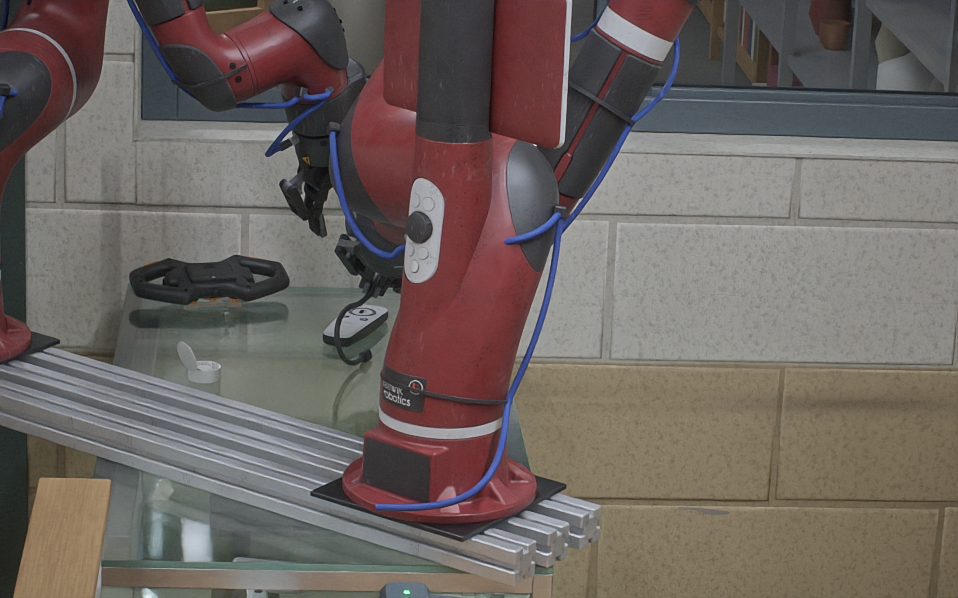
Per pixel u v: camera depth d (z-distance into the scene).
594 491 3.984
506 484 2.989
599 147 3.211
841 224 3.894
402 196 2.983
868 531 4.035
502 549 2.870
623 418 3.953
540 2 2.793
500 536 2.900
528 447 3.956
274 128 3.855
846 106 3.937
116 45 3.737
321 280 3.860
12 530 3.928
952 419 3.993
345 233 3.842
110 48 3.738
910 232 3.902
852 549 4.041
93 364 3.359
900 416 3.985
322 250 3.847
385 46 2.962
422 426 2.920
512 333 2.915
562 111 2.811
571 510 2.977
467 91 2.838
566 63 2.798
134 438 3.133
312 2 3.293
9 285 3.819
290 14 3.284
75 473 3.917
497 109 2.861
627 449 3.968
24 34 3.304
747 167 3.856
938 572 4.067
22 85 3.241
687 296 3.906
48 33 3.337
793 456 3.991
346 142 3.039
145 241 3.824
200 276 3.734
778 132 3.941
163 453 3.112
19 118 3.246
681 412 3.957
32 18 3.383
